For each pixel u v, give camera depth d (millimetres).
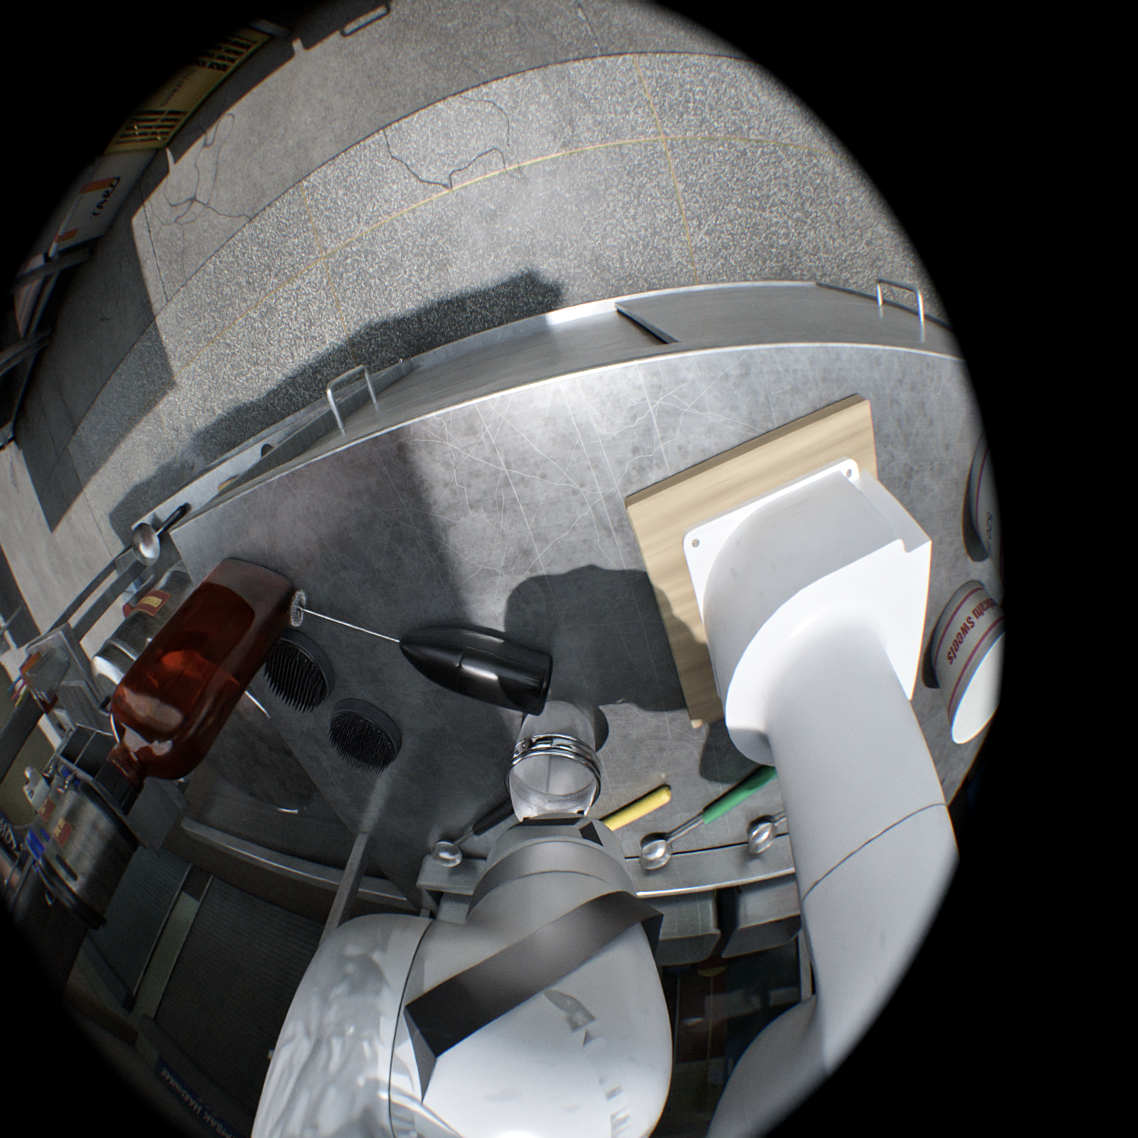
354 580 330
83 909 629
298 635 374
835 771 117
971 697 180
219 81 580
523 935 110
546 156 706
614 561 272
